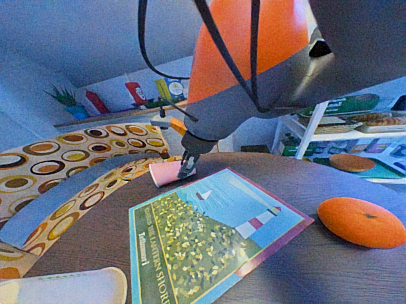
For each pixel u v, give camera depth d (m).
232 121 0.178
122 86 0.936
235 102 0.146
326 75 0.106
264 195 0.225
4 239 0.693
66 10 0.532
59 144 0.567
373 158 0.721
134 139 0.626
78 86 1.156
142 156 0.997
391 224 0.139
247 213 0.200
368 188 0.237
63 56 0.786
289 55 0.112
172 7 0.540
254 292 0.147
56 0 0.496
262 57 0.110
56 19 0.566
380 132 0.462
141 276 0.152
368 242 0.144
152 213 0.233
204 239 0.177
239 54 0.111
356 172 0.673
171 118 0.231
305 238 0.185
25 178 0.479
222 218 0.200
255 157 0.395
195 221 0.204
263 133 0.991
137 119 0.696
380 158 0.736
